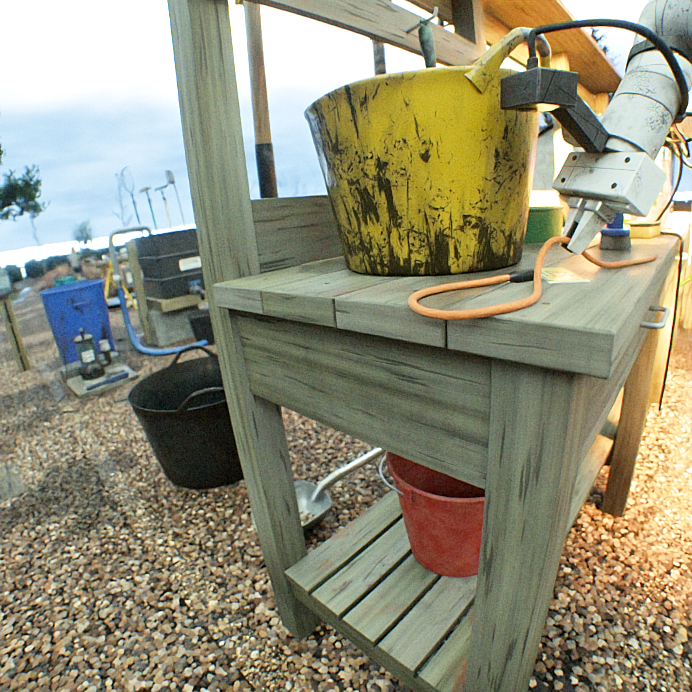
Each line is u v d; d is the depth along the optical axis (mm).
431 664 572
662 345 1639
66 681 778
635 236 783
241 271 642
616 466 1090
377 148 442
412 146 426
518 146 443
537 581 357
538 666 743
